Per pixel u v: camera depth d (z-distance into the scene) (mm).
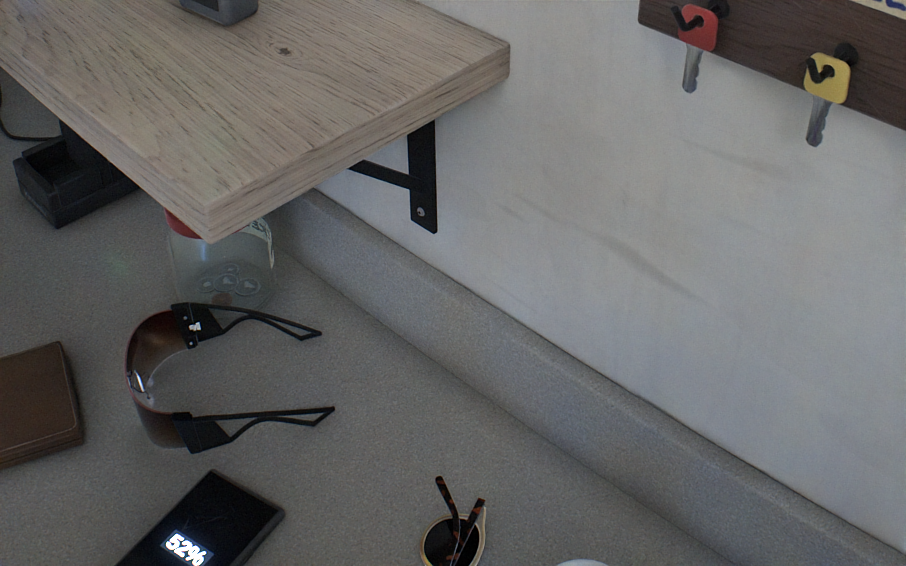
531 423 774
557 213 696
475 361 793
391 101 591
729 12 526
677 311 652
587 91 636
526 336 752
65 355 782
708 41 514
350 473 727
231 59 623
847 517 618
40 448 700
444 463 742
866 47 481
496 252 757
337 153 561
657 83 596
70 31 641
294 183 541
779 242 578
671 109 596
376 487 717
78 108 565
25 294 860
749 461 658
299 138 551
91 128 562
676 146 604
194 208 500
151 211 983
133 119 555
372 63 630
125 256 920
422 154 766
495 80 664
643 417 687
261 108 575
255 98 584
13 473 688
